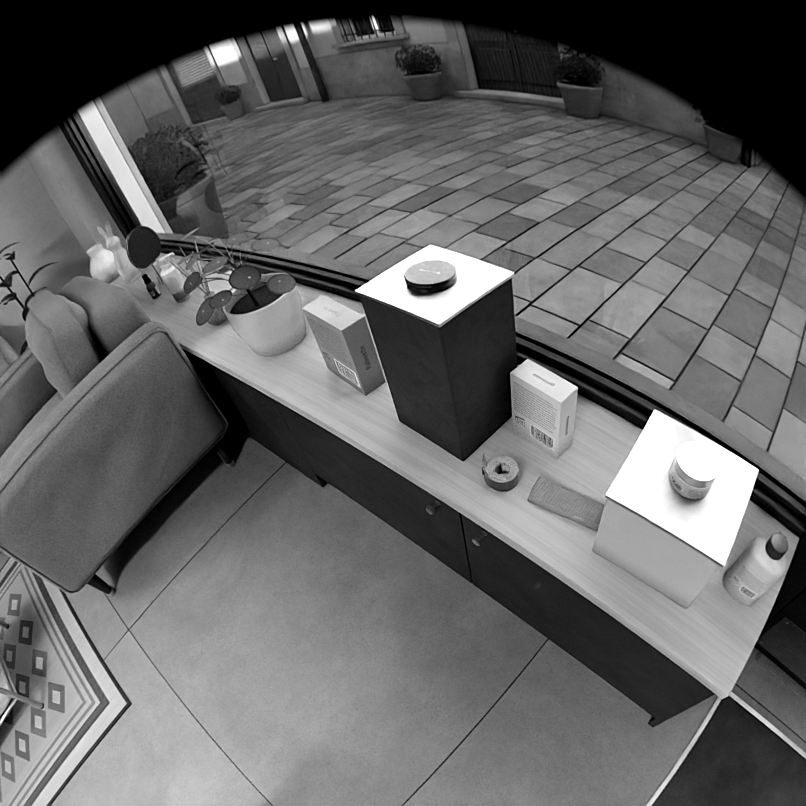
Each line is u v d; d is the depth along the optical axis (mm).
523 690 1106
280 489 1479
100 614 1437
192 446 1329
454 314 572
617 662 876
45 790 1210
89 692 1322
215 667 1281
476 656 1162
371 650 1219
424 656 1187
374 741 1125
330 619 1274
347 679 1200
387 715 1145
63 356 960
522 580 918
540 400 713
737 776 891
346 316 809
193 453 1347
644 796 940
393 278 630
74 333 942
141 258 1270
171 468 1315
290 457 1434
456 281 597
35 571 1132
